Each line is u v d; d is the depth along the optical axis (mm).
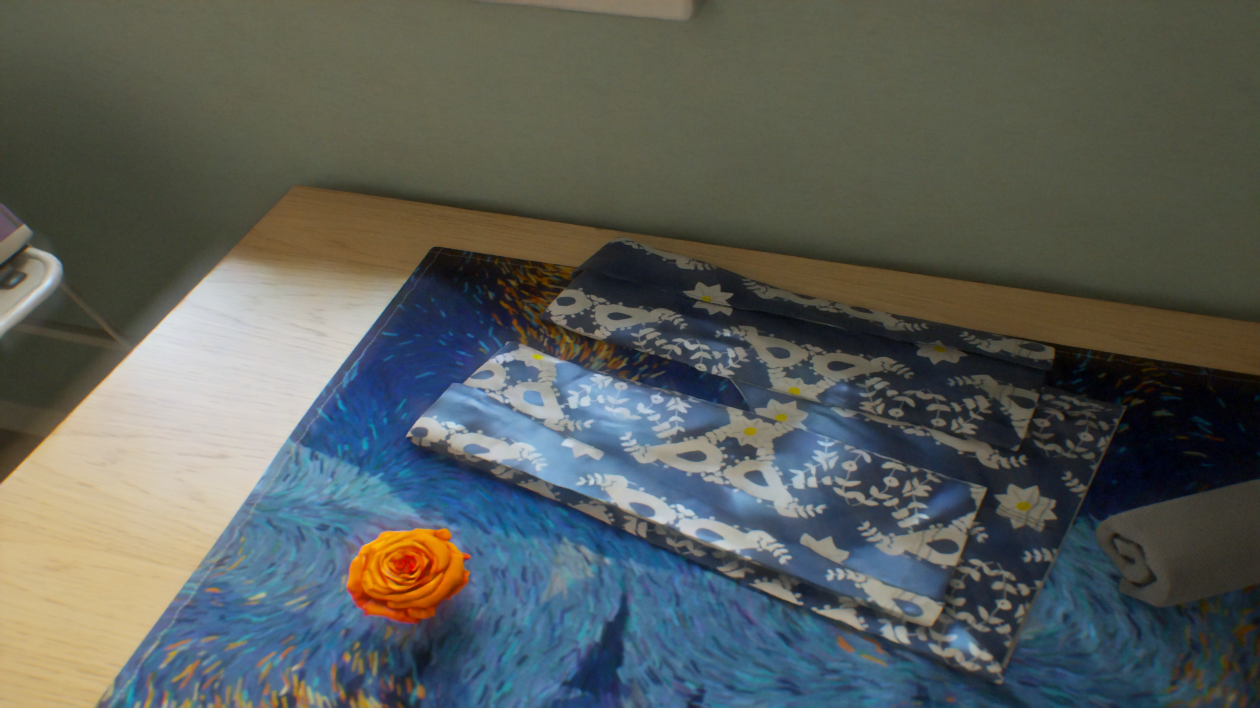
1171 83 486
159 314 1050
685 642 458
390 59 612
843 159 589
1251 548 431
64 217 909
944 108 536
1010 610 462
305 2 587
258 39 626
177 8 620
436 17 571
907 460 527
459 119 646
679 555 491
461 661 454
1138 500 506
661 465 525
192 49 651
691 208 666
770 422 539
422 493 523
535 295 632
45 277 627
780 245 678
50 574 495
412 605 442
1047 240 607
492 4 552
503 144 657
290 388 582
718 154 613
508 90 610
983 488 501
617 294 620
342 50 616
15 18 670
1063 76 498
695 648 456
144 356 605
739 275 622
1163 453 527
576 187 678
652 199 669
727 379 575
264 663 457
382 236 682
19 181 870
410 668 453
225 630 469
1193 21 454
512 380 567
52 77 719
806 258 652
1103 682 438
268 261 666
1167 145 520
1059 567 480
